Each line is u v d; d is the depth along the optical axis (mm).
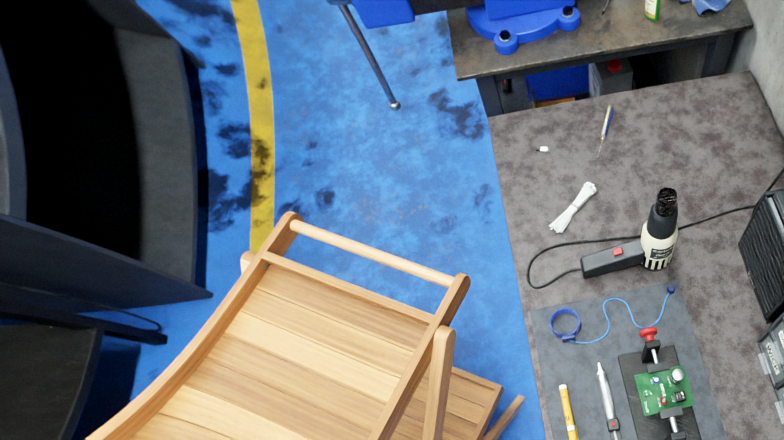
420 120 2180
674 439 811
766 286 953
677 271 1044
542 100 1962
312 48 2353
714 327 998
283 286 1016
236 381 948
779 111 1158
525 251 1073
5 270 1665
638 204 1104
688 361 973
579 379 967
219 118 2214
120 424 898
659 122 1181
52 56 2136
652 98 1207
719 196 1104
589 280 1044
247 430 914
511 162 1154
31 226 1515
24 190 1541
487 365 1780
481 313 1851
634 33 1164
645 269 1048
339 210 2031
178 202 1945
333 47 2354
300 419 918
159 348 1845
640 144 1160
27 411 1596
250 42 2358
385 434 893
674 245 978
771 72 1152
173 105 2099
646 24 1174
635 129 1176
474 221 1989
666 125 1177
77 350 1657
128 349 1847
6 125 1591
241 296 993
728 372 966
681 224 1083
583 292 1035
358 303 997
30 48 2139
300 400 937
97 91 2100
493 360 1786
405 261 1005
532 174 1141
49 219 1910
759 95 1201
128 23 2182
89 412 1772
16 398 1610
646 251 979
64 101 2076
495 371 1771
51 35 2164
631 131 1174
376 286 1904
